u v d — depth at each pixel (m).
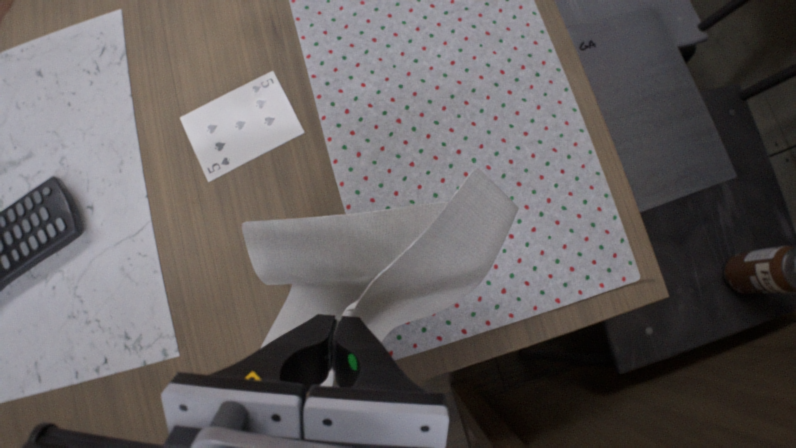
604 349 1.081
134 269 0.343
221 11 0.386
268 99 0.371
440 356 0.341
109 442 0.126
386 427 0.129
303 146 0.366
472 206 0.194
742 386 0.580
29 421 0.319
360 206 0.356
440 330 0.341
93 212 0.349
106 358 0.330
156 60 0.376
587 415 0.682
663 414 0.589
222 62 0.377
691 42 0.735
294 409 0.127
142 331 0.335
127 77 0.371
